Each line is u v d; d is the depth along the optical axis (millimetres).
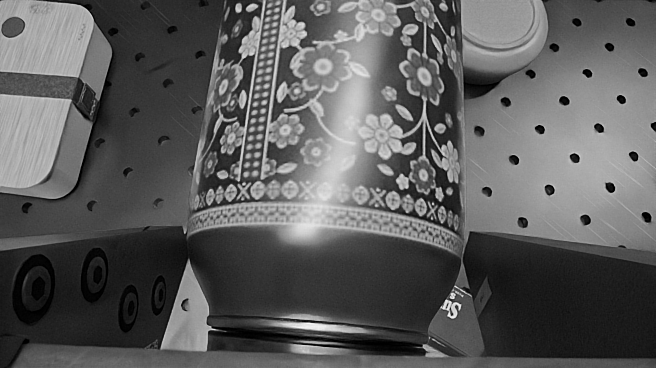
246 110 105
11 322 53
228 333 101
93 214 511
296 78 103
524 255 80
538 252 75
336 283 93
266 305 97
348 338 95
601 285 57
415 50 109
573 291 64
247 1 119
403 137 101
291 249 93
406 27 110
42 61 488
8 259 52
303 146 97
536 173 536
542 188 531
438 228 101
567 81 570
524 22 516
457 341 316
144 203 516
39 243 61
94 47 511
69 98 476
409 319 102
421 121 104
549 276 71
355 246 92
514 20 517
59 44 494
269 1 113
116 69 560
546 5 599
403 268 96
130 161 529
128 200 516
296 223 93
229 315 102
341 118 98
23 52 490
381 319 97
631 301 51
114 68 560
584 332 60
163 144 548
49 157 459
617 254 60
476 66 514
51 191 484
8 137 464
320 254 92
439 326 318
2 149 460
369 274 94
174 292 109
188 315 485
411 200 98
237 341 99
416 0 114
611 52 583
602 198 530
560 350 67
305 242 92
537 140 547
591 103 562
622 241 516
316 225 92
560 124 554
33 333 57
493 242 96
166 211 514
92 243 71
